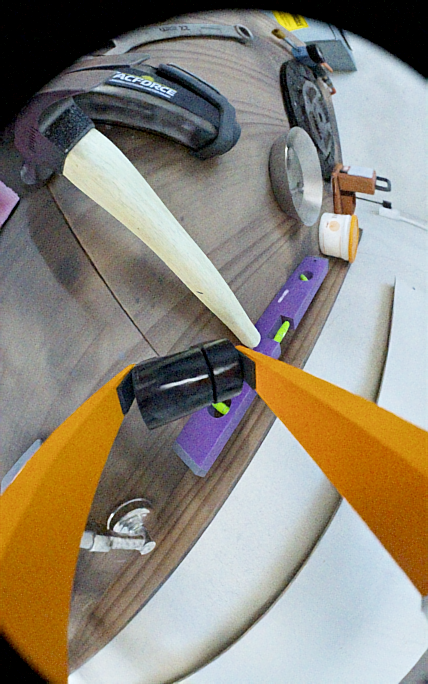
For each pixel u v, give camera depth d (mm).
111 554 175
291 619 115
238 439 261
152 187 94
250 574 181
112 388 55
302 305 264
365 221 558
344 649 67
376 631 65
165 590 185
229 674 77
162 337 161
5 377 55
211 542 217
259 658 90
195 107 51
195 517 221
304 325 326
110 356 126
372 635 64
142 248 114
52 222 52
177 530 216
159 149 78
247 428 265
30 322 65
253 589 169
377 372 260
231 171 135
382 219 551
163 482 226
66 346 93
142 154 72
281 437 266
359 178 249
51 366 87
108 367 127
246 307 241
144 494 203
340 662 56
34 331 69
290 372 53
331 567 137
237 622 145
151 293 136
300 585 137
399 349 228
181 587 186
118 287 112
